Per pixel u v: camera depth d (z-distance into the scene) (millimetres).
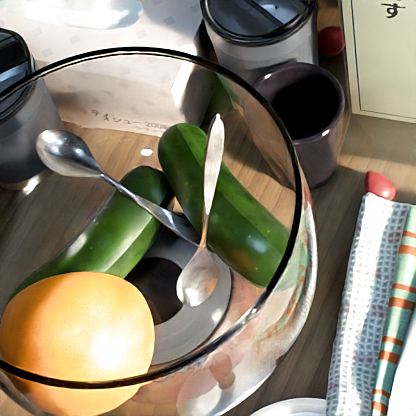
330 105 851
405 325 794
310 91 857
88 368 696
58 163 793
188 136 807
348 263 830
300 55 851
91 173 792
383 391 766
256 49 826
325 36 924
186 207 787
